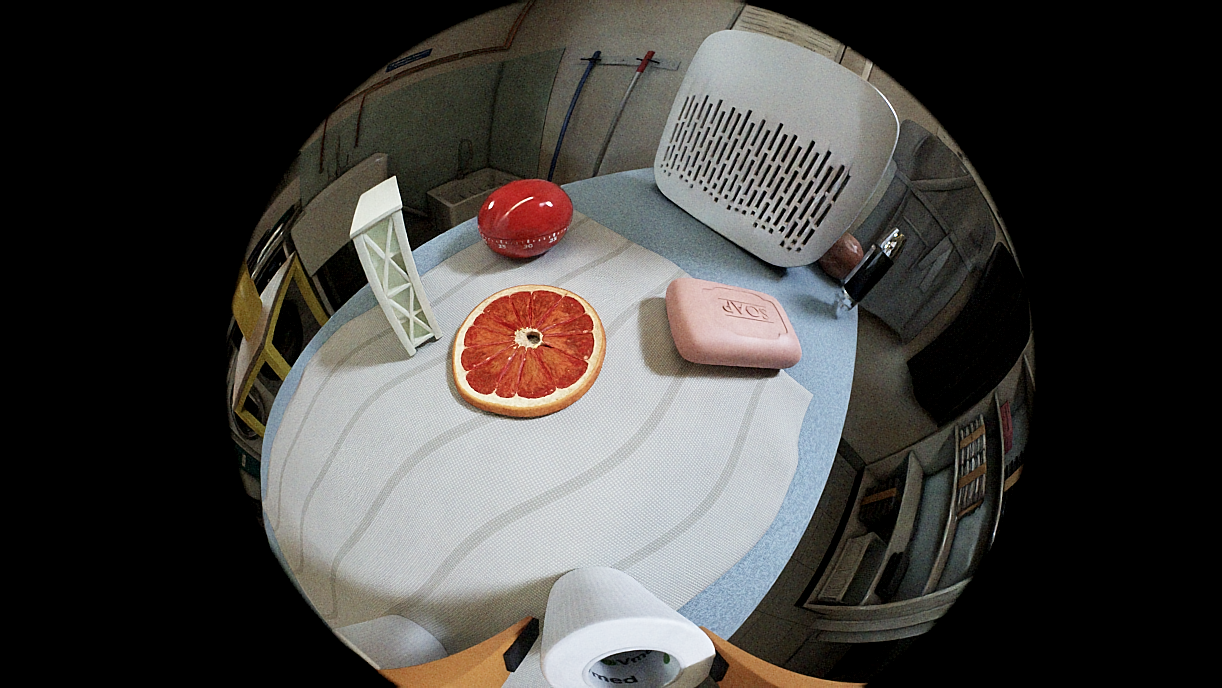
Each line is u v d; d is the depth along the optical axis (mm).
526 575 97
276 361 126
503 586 90
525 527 110
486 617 76
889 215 415
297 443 71
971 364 354
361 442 101
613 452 138
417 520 94
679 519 127
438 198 1124
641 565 111
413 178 985
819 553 914
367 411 111
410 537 87
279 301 126
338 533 62
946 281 356
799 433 166
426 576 78
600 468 133
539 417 138
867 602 385
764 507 136
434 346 142
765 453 152
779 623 695
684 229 259
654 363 169
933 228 298
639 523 122
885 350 765
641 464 138
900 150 200
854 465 1177
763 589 110
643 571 110
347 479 86
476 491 112
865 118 61
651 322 184
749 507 135
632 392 157
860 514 905
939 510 470
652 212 265
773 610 741
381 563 69
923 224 325
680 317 159
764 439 156
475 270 176
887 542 722
